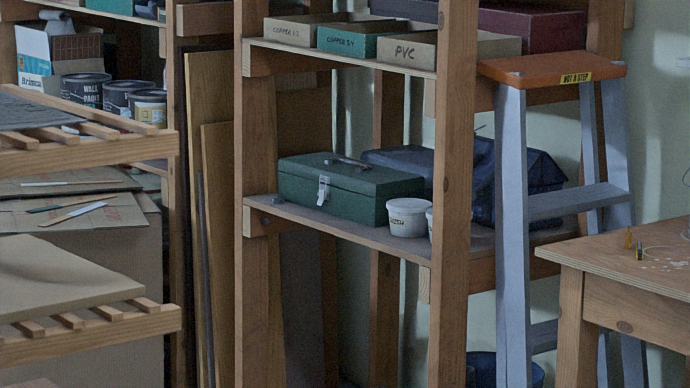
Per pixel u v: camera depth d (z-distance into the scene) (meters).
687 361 3.455
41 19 5.197
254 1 3.871
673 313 2.898
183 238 4.294
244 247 4.003
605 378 3.610
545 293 3.967
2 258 2.425
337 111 4.599
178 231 4.278
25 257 2.433
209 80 4.174
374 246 3.533
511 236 3.297
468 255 3.389
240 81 3.898
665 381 3.669
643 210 3.653
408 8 3.867
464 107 3.292
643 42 3.584
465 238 3.372
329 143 4.496
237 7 3.864
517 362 3.317
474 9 3.254
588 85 3.485
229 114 4.231
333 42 3.597
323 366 4.531
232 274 4.255
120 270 4.132
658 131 3.582
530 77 3.244
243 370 4.082
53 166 2.092
